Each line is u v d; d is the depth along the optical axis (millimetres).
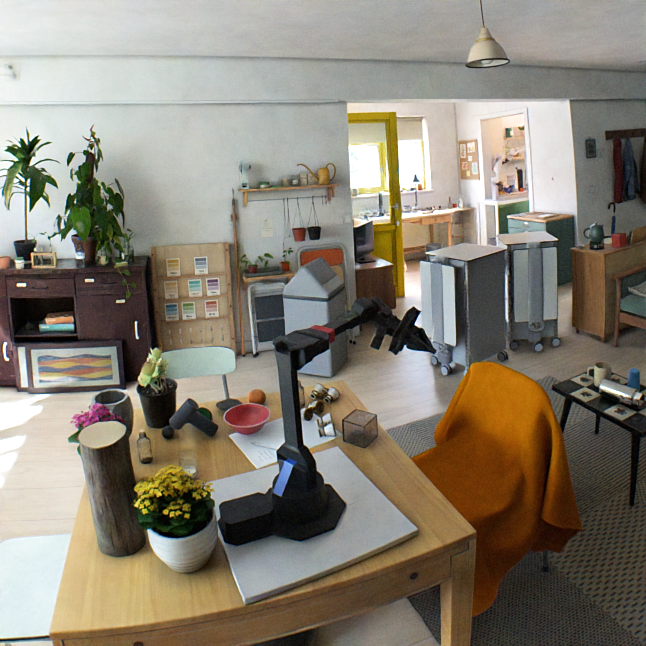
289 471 898
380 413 2551
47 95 3234
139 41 3097
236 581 679
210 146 3718
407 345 1134
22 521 1437
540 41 3681
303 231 3714
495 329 3095
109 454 764
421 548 770
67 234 3249
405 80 4262
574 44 3822
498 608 1088
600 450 1865
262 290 3699
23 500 1571
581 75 5064
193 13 2597
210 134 3731
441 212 6418
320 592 676
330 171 4029
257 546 777
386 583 725
